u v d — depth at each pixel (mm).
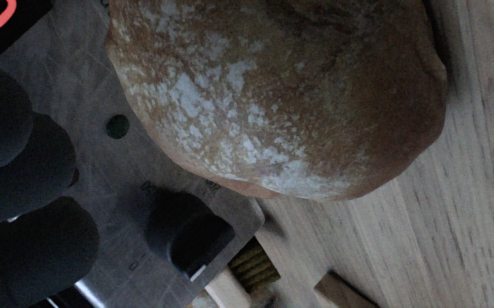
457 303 364
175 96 210
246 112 202
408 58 203
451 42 214
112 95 315
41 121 140
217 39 199
